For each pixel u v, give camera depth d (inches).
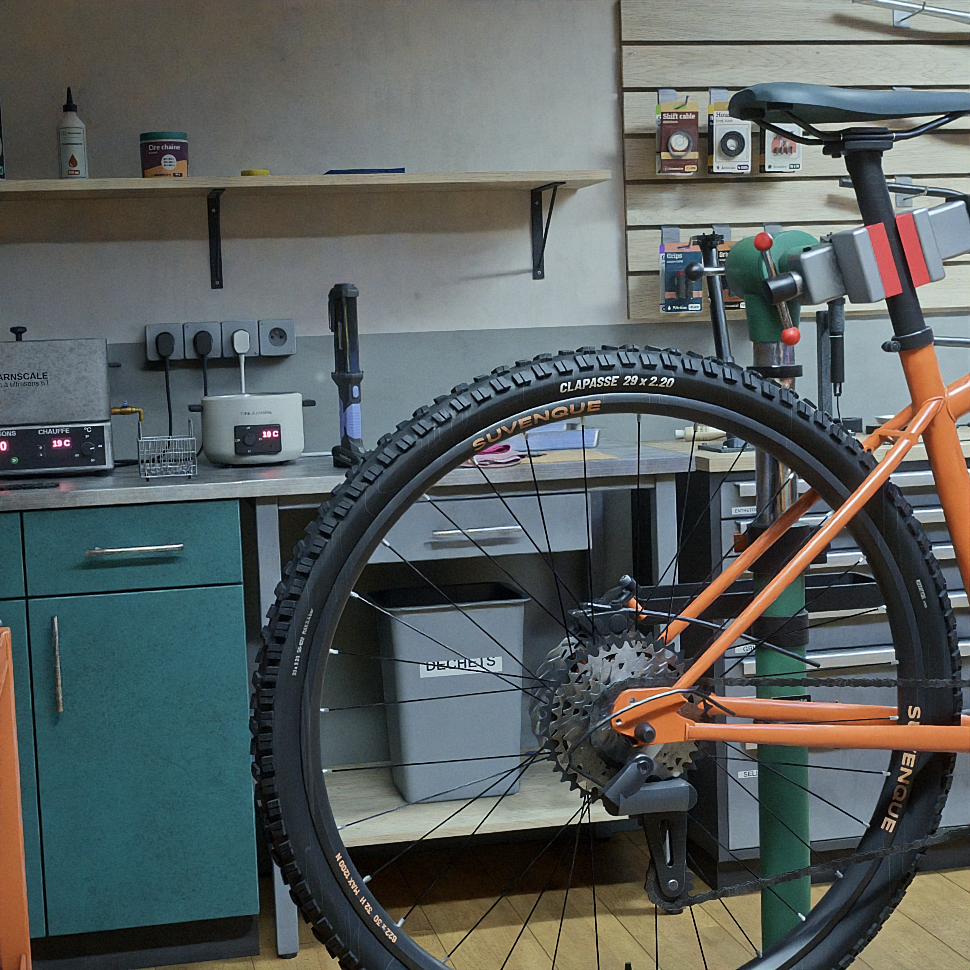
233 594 123.31
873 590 84.31
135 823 123.14
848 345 157.21
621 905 136.62
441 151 147.71
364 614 149.56
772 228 153.85
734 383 66.29
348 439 130.01
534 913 135.52
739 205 153.12
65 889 122.45
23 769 121.14
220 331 142.93
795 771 81.23
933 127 67.41
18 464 129.21
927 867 142.15
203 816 124.15
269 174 144.73
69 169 135.66
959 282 158.29
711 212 152.62
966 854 142.82
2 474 129.19
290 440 134.53
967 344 146.72
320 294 146.48
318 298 146.47
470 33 147.41
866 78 154.72
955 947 125.13
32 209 140.85
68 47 140.42
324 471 128.11
